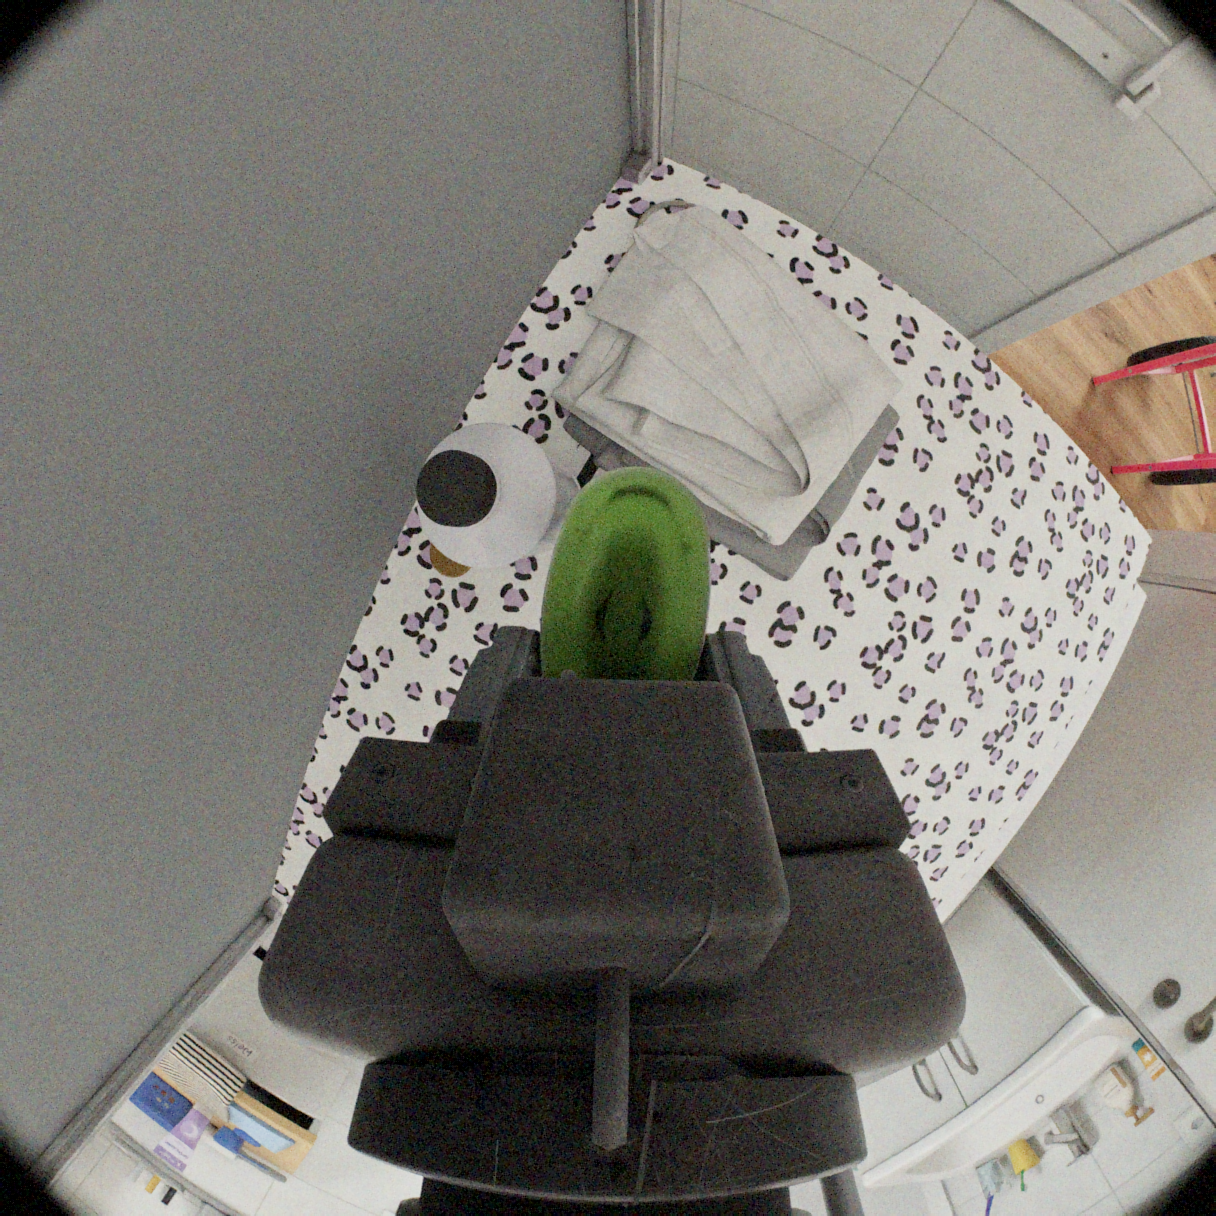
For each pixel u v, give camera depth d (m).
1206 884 0.371
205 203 0.086
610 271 0.329
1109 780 0.712
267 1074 0.498
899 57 0.316
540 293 0.335
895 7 0.245
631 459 0.331
